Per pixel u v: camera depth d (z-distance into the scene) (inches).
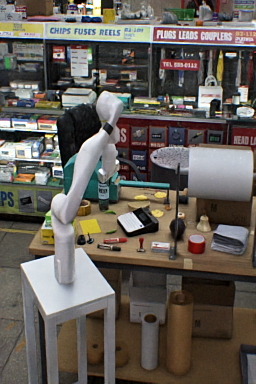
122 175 176.52
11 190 185.23
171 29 219.66
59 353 114.41
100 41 222.15
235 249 97.82
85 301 82.20
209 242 102.42
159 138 170.28
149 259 96.53
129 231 103.78
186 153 165.43
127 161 162.66
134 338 119.18
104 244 99.69
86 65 227.28
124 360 110.94
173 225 102.21
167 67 222.08
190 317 105.23
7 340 131.08
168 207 115.03
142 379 108.02
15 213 187.99
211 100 172.59
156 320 107.98
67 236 83.93
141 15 225.94
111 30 222.87
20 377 119.67
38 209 185.99
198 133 167.71
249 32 215.05
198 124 166.81
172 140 169.80
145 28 221.24
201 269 95.47
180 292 107.27
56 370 83.06
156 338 108.16
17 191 184.98
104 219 110.82
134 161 174.20
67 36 224.50
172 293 106.96
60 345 116.76
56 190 182.45
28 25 228.42
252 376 107.16
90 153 82.34
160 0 365.14
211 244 101.71
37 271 89.82
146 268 98.67
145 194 122.68
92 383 118.25
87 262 92.64
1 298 147.04
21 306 143.80
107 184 104.41
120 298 129.52
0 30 229.33
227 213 108.35
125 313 127.47
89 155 82.32
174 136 169.26
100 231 105.87
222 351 115.59
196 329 119.37
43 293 84.01
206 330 119.25
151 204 117.78
